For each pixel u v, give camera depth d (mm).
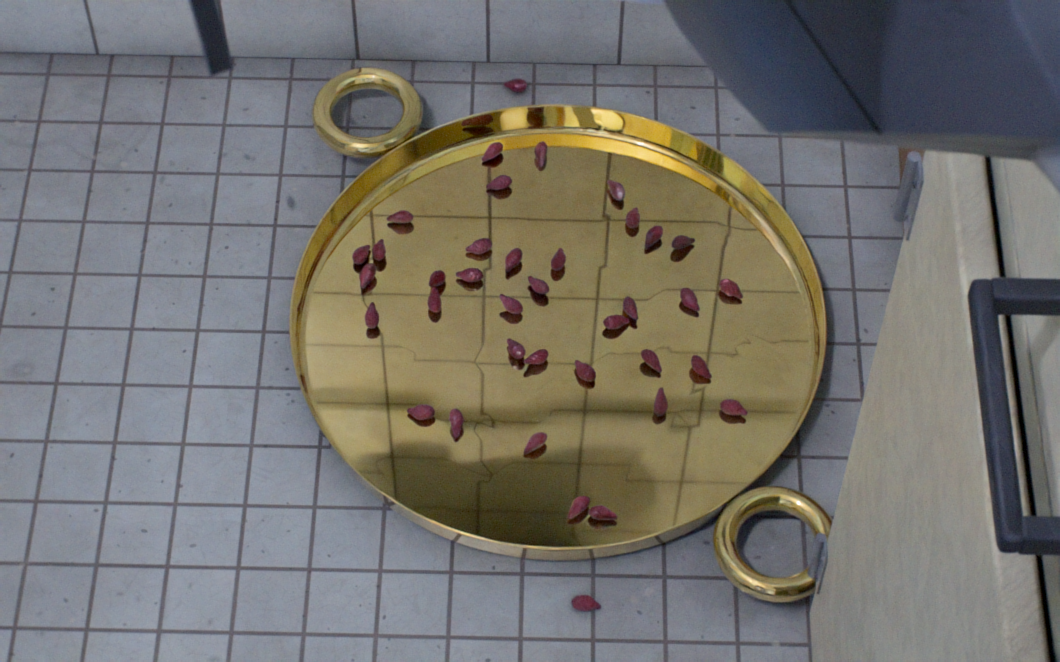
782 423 1579
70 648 1474
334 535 1525
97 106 1746
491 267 1656
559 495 1543
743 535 1527
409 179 1704
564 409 1584
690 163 1714
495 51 1764
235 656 1471
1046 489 810
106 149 1721
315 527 1528
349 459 1559
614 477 1552
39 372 1600
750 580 1471
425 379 1598
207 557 1514
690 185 1703
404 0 1716
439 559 1514
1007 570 803
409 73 1768
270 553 1516
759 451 1565
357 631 1482
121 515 1532
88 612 1489
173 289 1644
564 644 1478
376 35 1751
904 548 1000
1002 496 724
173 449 1564
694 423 1578
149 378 1598
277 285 1647
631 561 1515
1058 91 225
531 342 1617
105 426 1574
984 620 819
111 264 1657
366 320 1613
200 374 1600
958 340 881
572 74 1769
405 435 1570
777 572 1511
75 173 1707
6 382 1595
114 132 1731
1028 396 841
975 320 766
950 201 905
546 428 1575
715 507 1508
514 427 1575
